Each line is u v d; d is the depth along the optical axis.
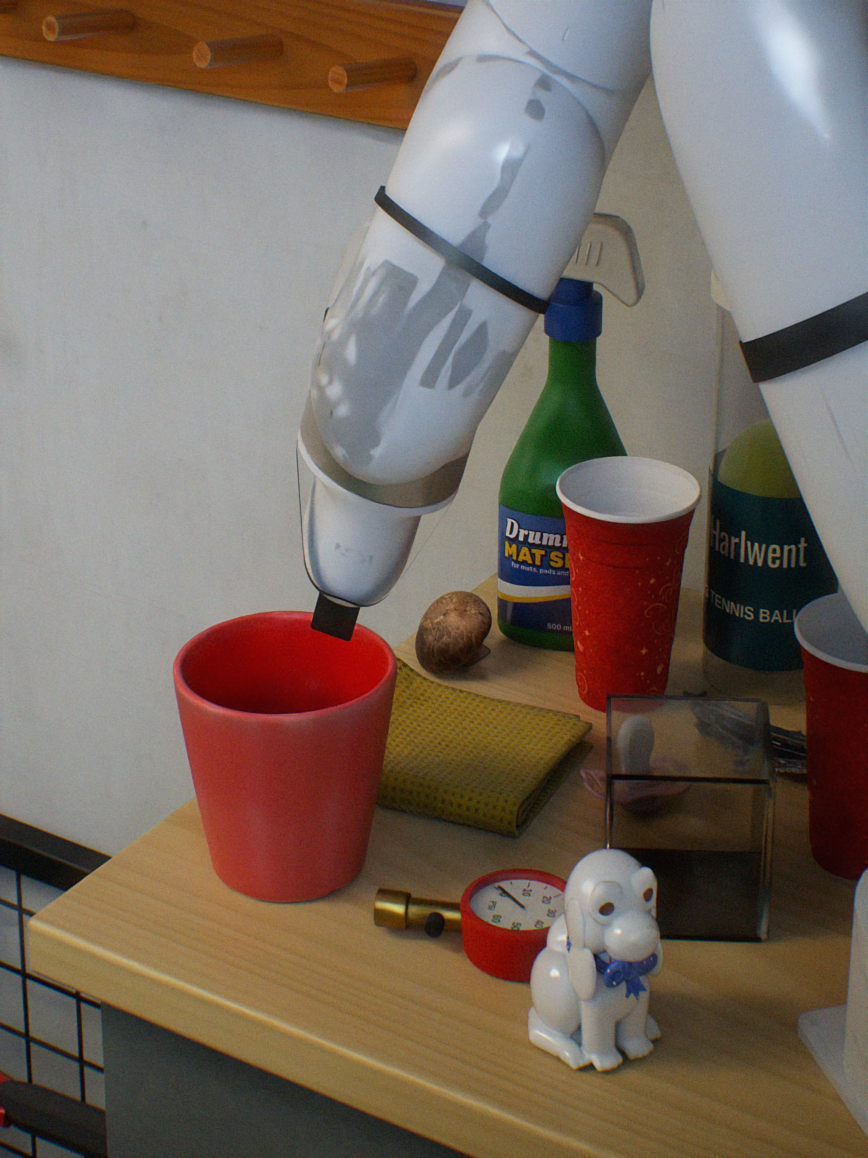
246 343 1.724
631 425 1.573
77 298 1.798
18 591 1.908
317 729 1.205
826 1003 1.171
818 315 0.901
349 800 1.234
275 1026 1.162
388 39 1.573
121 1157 1.287
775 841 1.299
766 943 1.216
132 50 1.687
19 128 1.786
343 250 1.659
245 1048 1.176
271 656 1.297
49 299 1.813
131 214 1.750
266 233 1.690
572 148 1.025
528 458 1.461
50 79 1.758
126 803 1.905
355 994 1.180
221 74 1.651
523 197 1.017
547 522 1.461
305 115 1.647
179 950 1.212
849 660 1.286
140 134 1.727
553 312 1.435
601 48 1.031
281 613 1.295
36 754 1.945
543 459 1.457
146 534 1.821
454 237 1.027
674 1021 1.160
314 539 1.173
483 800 1.302
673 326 1.538
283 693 1.302
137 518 1.822
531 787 1.312
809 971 1.195
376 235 1.046
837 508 0.924
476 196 1.018
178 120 1.706
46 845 1.920
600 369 1.575
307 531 1.180
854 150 0.889
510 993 1.180
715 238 0.922
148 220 1.743
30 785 1.958
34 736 1.941
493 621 1.522
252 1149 1.233
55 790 1.944
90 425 1.823
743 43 0.892
